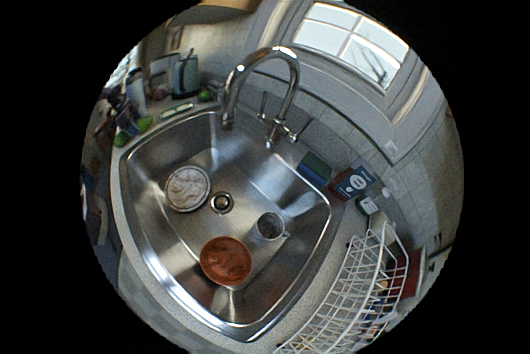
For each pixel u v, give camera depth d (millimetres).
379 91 189
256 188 458
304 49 224
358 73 190
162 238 175
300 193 342
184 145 367
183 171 377
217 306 119
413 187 199
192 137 378
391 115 203
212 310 96
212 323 70
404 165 206
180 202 323
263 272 283
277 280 202
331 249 221
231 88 112
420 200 181
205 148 477
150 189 278
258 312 124
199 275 189
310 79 258
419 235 192
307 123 254
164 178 346
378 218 274
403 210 256
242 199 416
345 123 287
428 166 126
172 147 322
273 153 326
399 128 171
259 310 129
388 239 236
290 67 153
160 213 258
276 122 288
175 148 336
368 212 287
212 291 164
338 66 222
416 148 150
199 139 415
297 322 105
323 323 101
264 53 90
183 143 357
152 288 61
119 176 124
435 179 106
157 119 269
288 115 379
